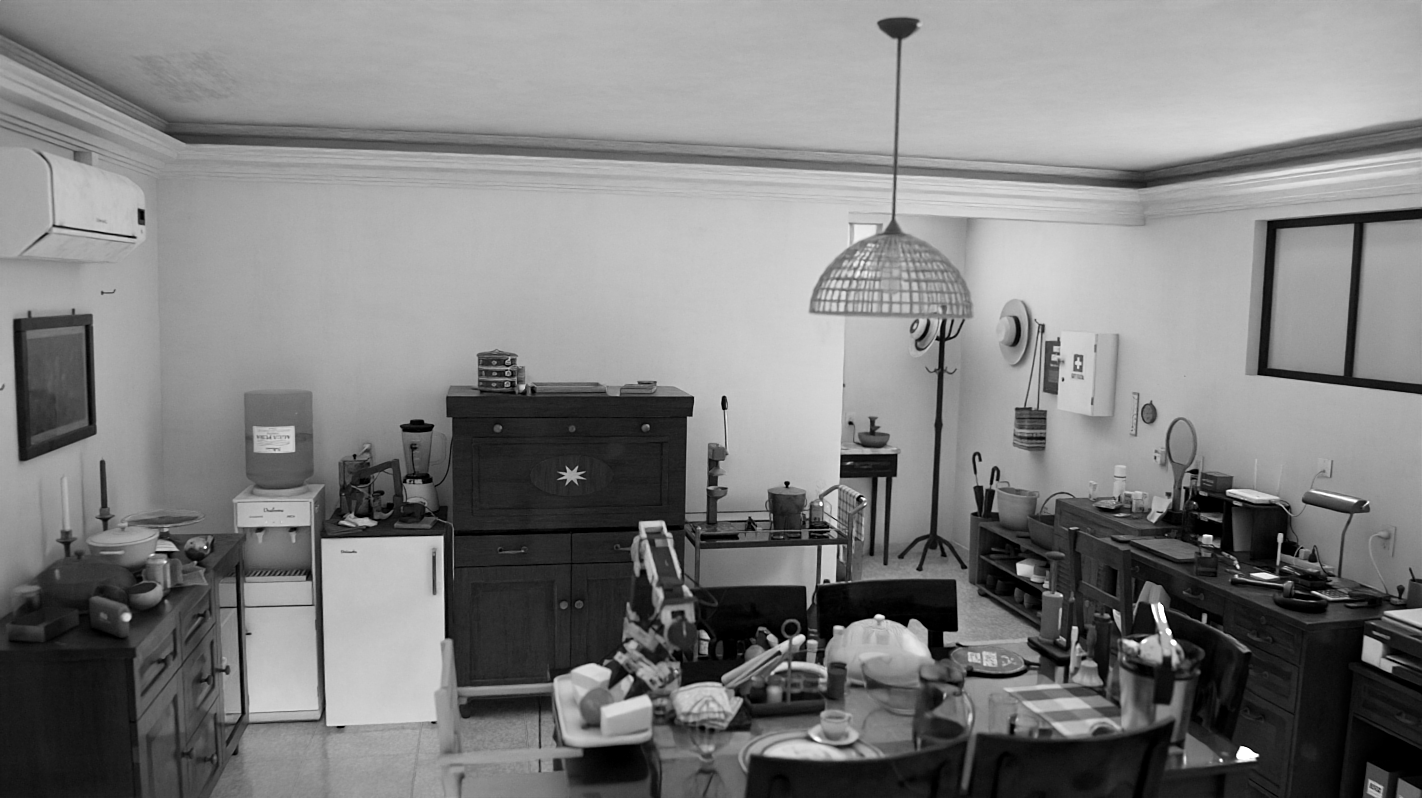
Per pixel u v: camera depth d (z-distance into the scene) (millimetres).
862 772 1974
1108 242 5532
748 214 4776
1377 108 3247
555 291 4625
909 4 2304
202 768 3261
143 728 2693
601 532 4319
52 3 2357
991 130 4000
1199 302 4808
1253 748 3616
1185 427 4730
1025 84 3123
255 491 4179
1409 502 3656
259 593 4134
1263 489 4394
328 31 2642
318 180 4351
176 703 3007
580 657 4352
